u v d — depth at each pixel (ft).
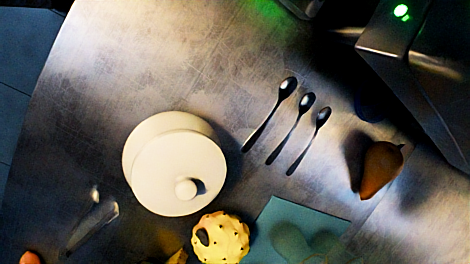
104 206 1.007
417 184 1.585
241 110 1.081
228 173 1.172
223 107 1.046
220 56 0.965
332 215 1.577
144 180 0.775
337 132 1.332
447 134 0.909
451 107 0.662
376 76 1.250
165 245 1.195
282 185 1.322
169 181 0.792
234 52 0.978
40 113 0.790
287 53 1.061
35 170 0.846
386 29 0.696
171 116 0.837
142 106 0.925
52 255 0.989
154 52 0.871
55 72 0.766
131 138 0.819
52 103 0.796
